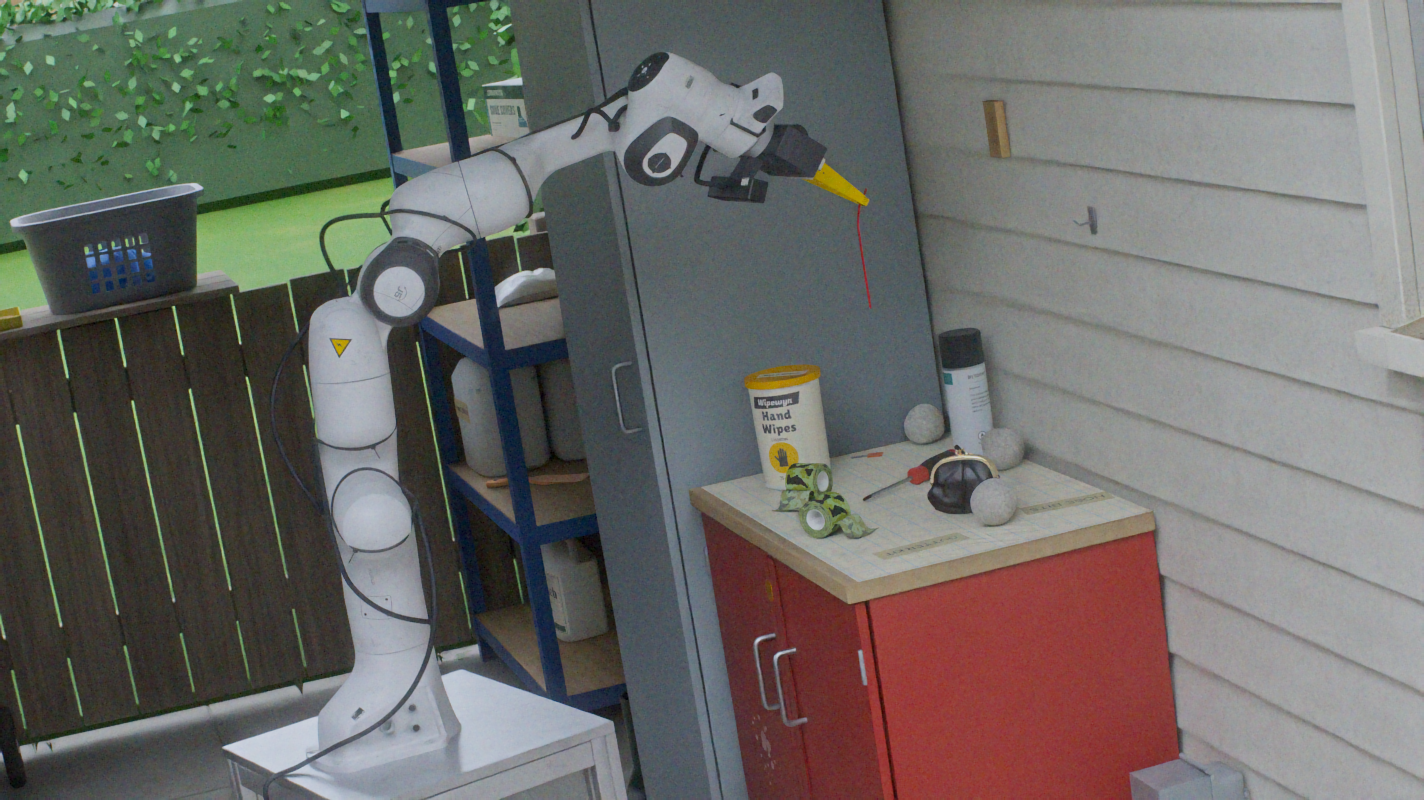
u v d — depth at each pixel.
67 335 6.195
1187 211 3.261
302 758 3.601
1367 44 2.693
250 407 6.356
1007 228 3.830
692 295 4.091
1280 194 3.021
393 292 3.409
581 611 6.151
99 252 6.109
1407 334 2.704
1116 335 3.560
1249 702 3.384
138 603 6.344
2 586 6.237
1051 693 3.530
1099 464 3.689
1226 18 3.050
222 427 6.342
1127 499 3.637
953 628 3.471
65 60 19.034
